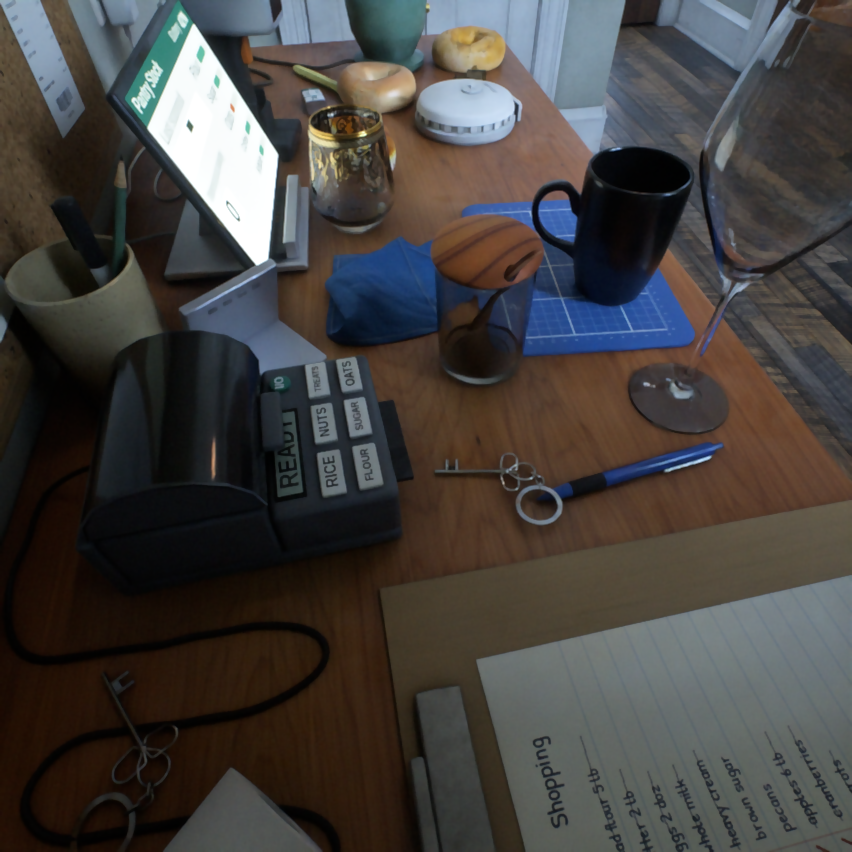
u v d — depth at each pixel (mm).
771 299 1713
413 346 479
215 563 328
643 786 273
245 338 473
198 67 515
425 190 645
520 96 812
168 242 583
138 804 268
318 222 604
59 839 262
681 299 515
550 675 306
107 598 340
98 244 385
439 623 325
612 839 260
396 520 339
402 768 282
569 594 336
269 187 581
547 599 334
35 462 405
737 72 2871
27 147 435
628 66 2939
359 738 291
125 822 269
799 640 316
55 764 285
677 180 455
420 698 293
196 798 275
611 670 307
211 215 441
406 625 325
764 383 448
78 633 327
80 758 287
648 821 264
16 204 409
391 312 489
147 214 618
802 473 393
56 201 358
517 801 270
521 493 375
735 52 2891
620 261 459
